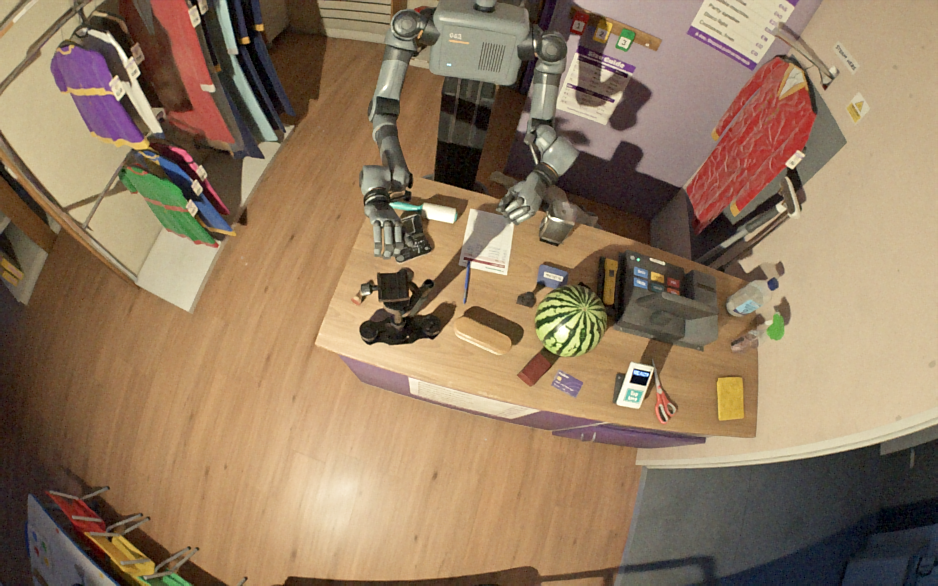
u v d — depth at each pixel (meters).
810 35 0.958
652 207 2.394
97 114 0.878
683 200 2.108
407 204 1.188
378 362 0.995
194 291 1.780
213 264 1.921
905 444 1.519
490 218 1.245
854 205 0.783
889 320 0.572
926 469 1.119
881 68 0.582
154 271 1.778
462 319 1.039
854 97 0.753
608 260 1.194
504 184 2.432
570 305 0.944
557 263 1.206
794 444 0.813
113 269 1.507
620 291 1.171
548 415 1.257
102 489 1.115
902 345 0.500
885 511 1.424
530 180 0.887
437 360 1.021
